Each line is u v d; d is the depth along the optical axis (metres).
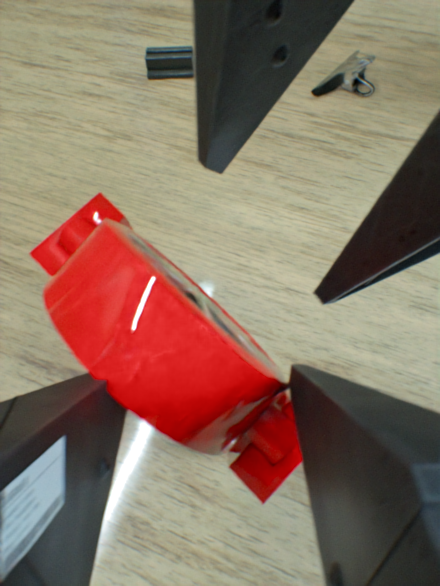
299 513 0.249
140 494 0.259
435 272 0.315
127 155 0.388
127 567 0.242
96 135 0.403
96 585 0.239
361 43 0.439
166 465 0.266
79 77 0.443
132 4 0.498
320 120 0.393
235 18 0.104
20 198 0.373
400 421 0.077
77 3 0.506
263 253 0.331
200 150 0.143
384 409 0.085
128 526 0.252
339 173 0.363
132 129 0.403
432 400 0.273
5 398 0.292
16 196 0.374
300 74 0.424
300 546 0.241
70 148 0.397
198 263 0.331
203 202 0.358
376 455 0.068
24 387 0.294
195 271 0.328
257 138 0.388
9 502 0.060
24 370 0.300
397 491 0.061
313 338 0.297
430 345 0.290
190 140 0.392
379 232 0.093
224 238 0.340
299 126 0.391
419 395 0.275
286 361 0.291
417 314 0.300
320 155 0.374
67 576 0.085
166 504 0.256
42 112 0.422
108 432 0.117
